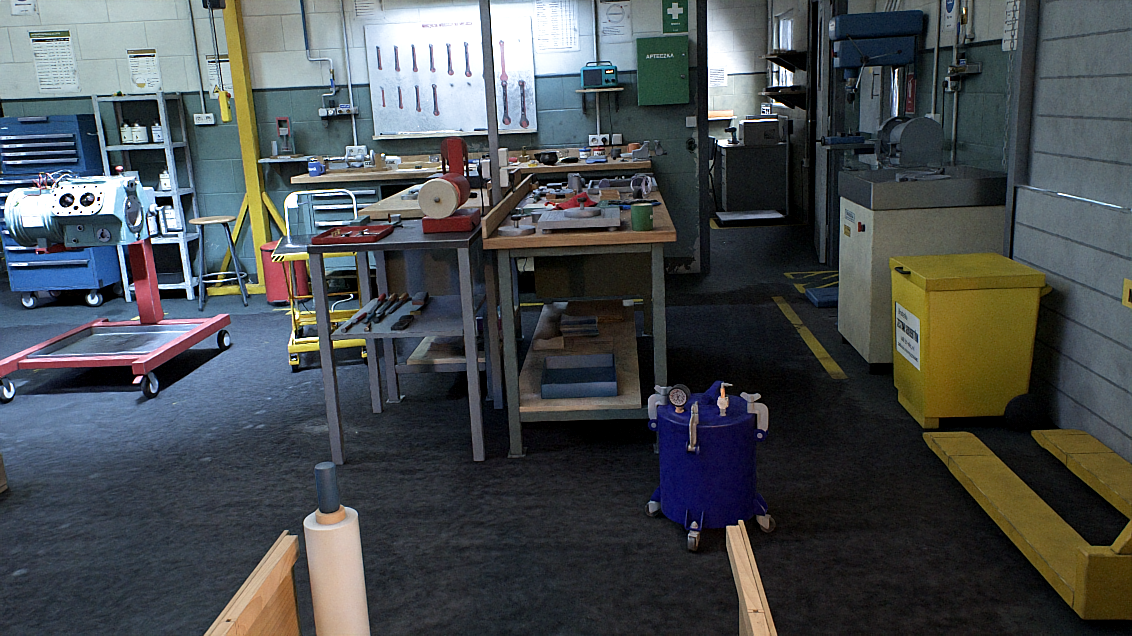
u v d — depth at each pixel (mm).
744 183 9785
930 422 3647
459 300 3951
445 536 2953
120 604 2655
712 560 2721
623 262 4671
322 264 3427
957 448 3236
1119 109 3192
